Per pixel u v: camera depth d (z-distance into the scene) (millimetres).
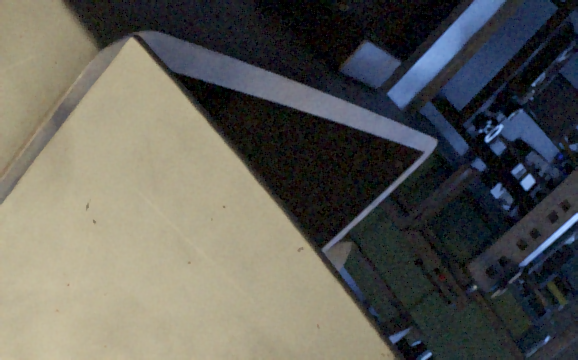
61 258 360
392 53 657
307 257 272
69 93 351
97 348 348
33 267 373
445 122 3692
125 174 330
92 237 345
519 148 5109
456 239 2830
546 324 8959
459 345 2793
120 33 337
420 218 2488
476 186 2954
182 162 309
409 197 2998
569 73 4345
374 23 2387
